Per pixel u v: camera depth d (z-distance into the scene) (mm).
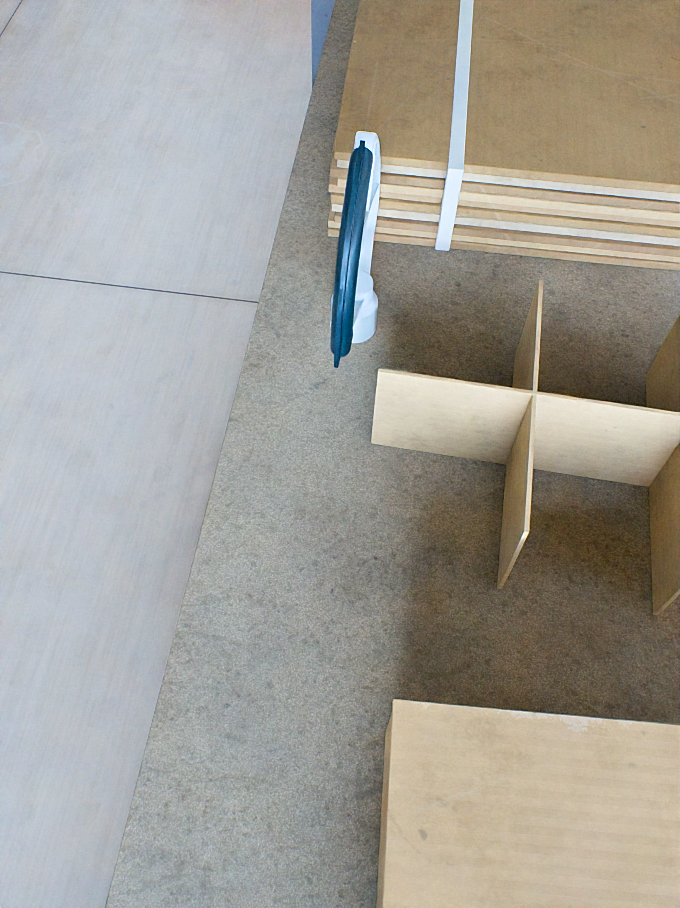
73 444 842
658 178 621
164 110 1130
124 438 847
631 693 498
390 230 685
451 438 565
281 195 1045
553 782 353
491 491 570
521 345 601
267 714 487
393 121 649
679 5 744
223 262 982
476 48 703
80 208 1025
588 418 521
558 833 343
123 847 448
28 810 659
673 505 518
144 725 696
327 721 485
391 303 660
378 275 675
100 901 627
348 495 566
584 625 520
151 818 455
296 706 490
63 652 728
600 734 365
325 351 632
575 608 526
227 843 450
